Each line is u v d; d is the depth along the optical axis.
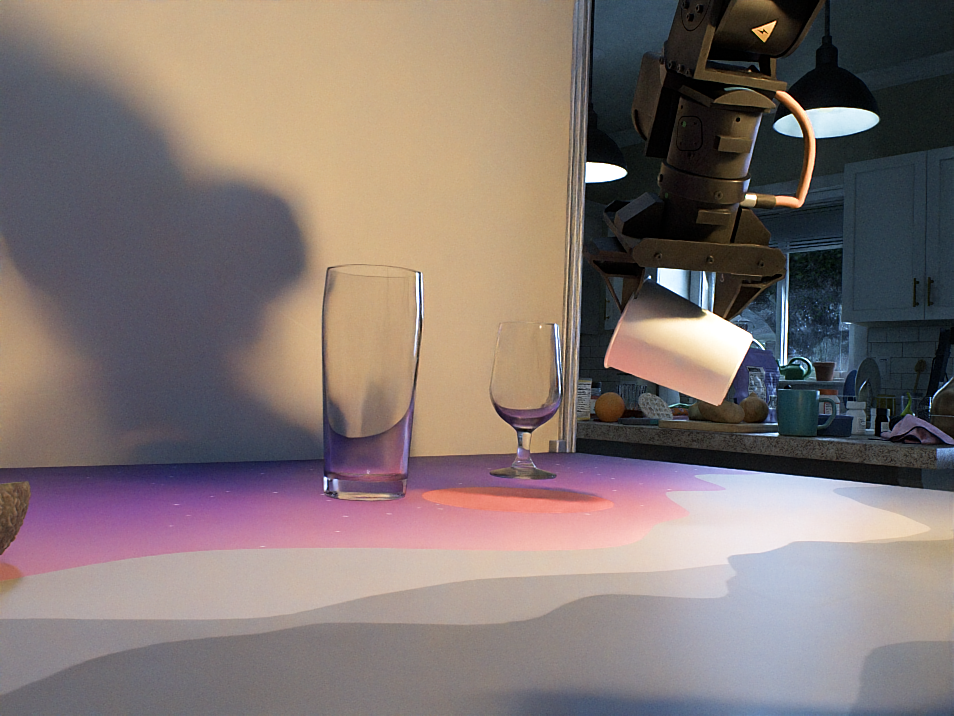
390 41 1.034
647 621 0.326
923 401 3.100
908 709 0.240
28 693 0.225
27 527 0.465
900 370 4.099
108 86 0.803
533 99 1.210
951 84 3.998
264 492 0.658
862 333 4.239
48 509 0.529
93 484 0.659
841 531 0.575
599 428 2.057
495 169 1.158
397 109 1.042
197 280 0.865
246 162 0.903
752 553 0.480
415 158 1.062
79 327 0.786
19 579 0.348
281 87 0.931
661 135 0.626
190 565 0.390
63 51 0.774
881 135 4.235
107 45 0.802
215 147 0.878
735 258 0.594
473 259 1.130
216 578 0.367
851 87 2.056
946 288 3.674
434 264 1.083
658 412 2.169
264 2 0.916
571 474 0.909
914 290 3.730
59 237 0.773
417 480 0.789
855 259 3.980
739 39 0.547
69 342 0.779
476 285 1.134
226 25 0.886
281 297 0.932
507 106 1.174
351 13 0.995
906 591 0.395
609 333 5.462
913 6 3.527
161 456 0.840
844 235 4.018
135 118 0.821
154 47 0.833
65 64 0.776
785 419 1.757
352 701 0.231
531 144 1.207
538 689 0.246
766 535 0.546
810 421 1.741
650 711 0.232
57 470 0.742
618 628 0.315
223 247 0.885
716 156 0.575
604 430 2.045
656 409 2.178
